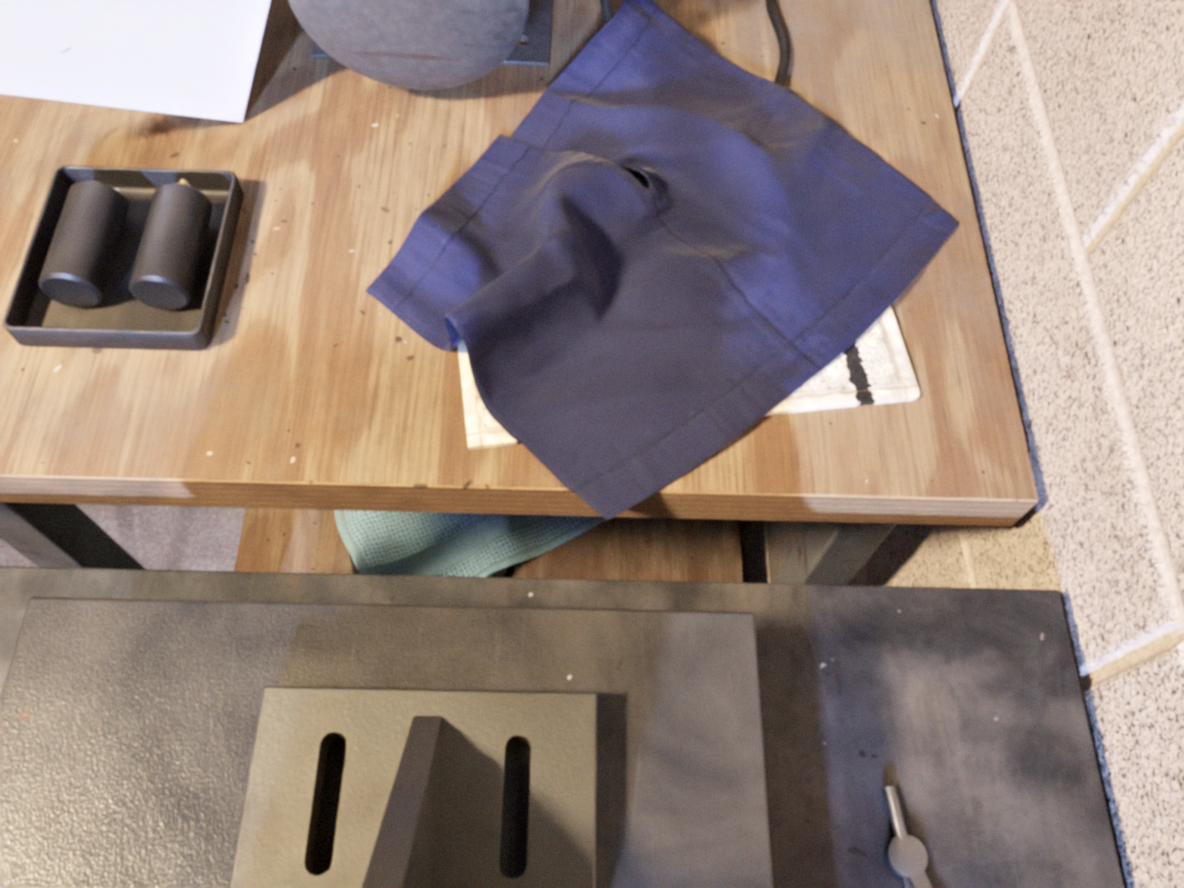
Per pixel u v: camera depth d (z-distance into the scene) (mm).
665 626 412
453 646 406
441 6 572
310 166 630
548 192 576
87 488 537
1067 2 542
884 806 460
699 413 547
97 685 393
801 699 482
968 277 606
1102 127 503
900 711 481
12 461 527
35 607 407
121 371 555
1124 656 476
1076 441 520
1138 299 467
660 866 369
